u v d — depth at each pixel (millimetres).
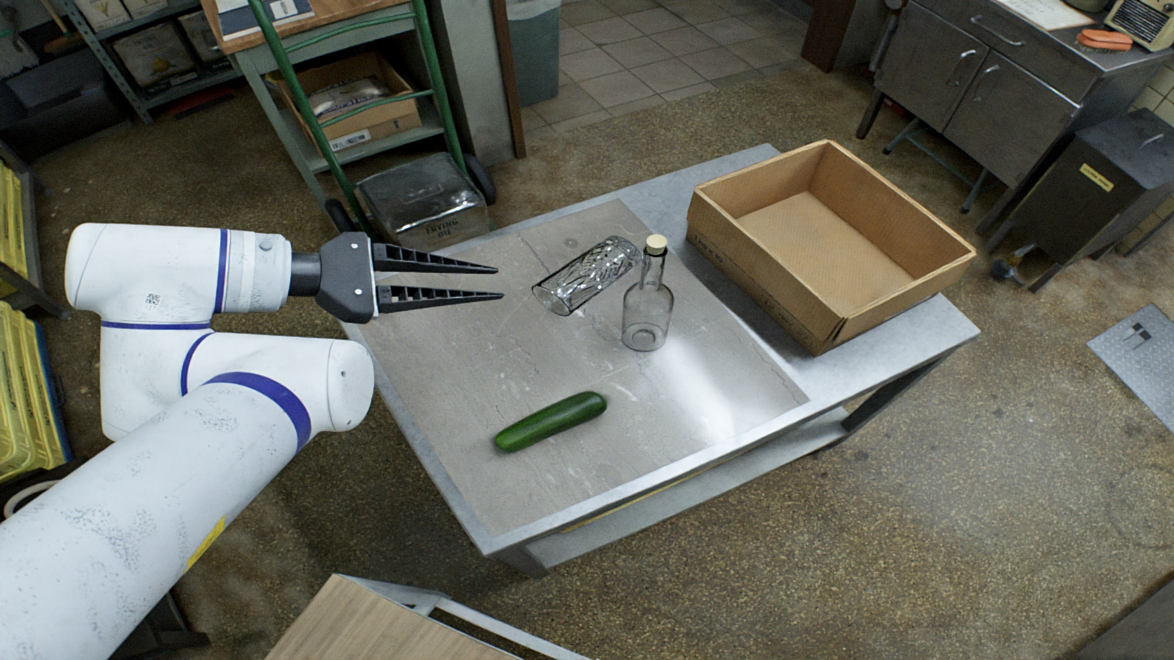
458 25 1670
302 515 1617
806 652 1450
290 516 1614
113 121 2310
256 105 2443
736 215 1143
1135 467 1684
